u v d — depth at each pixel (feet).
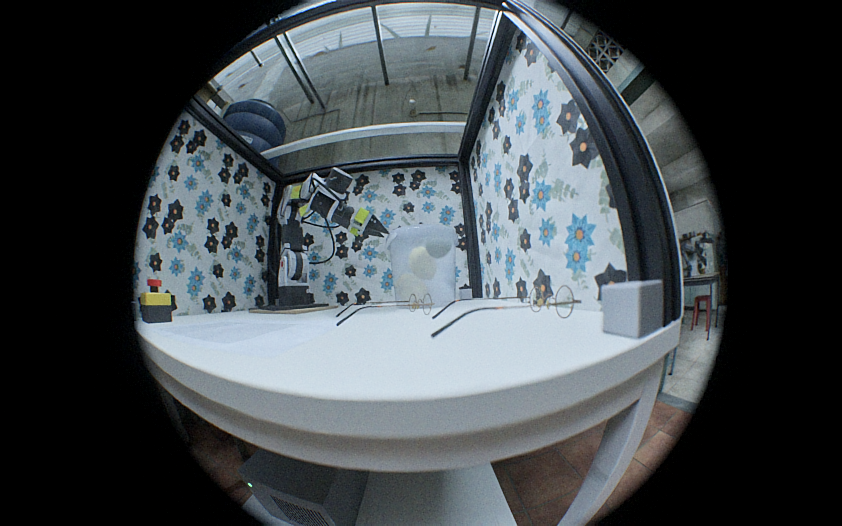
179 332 0.420
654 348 0.268
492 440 0.276
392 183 2.468
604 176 0.540
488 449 0.275
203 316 0.995
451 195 2.487
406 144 4.666
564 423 0.283
